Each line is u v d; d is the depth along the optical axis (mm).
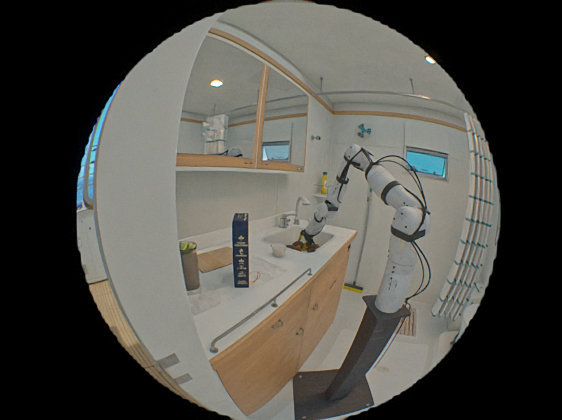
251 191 1011
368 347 508
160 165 97
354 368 540
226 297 479
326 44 784
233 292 508
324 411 542
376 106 1582
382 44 615
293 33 697
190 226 719
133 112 69
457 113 1002
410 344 1024
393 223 488
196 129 523
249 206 1018
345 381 568
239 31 619
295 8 418
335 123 1852
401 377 688
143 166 87
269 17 522
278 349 557
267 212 1167
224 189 849
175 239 116
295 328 651
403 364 826
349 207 1921
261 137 802
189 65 89
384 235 1757
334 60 969
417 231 412
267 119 805
